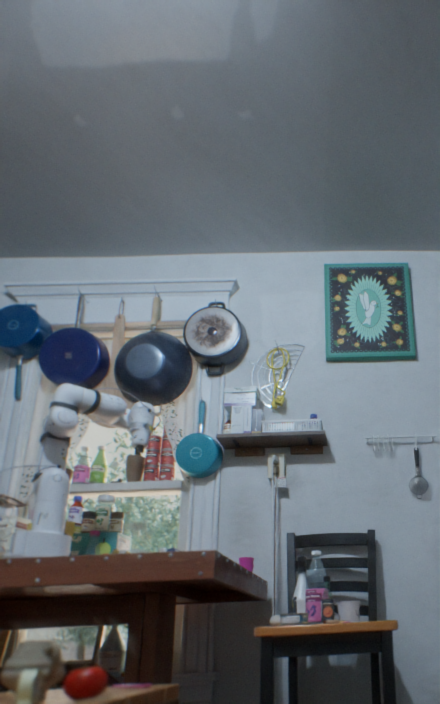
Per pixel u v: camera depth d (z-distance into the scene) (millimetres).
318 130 1837
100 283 2254
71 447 2157
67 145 1834
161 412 2173
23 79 1605
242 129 1818
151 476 2128
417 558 2016
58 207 2092
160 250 2358
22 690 748
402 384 2240
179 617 1955
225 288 2302
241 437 2002
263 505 2052
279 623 1587
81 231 2219
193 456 2012
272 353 2258
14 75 1590
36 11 1419
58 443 1528
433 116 1814
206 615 1897
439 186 2104
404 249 2446
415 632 1932
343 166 1990
